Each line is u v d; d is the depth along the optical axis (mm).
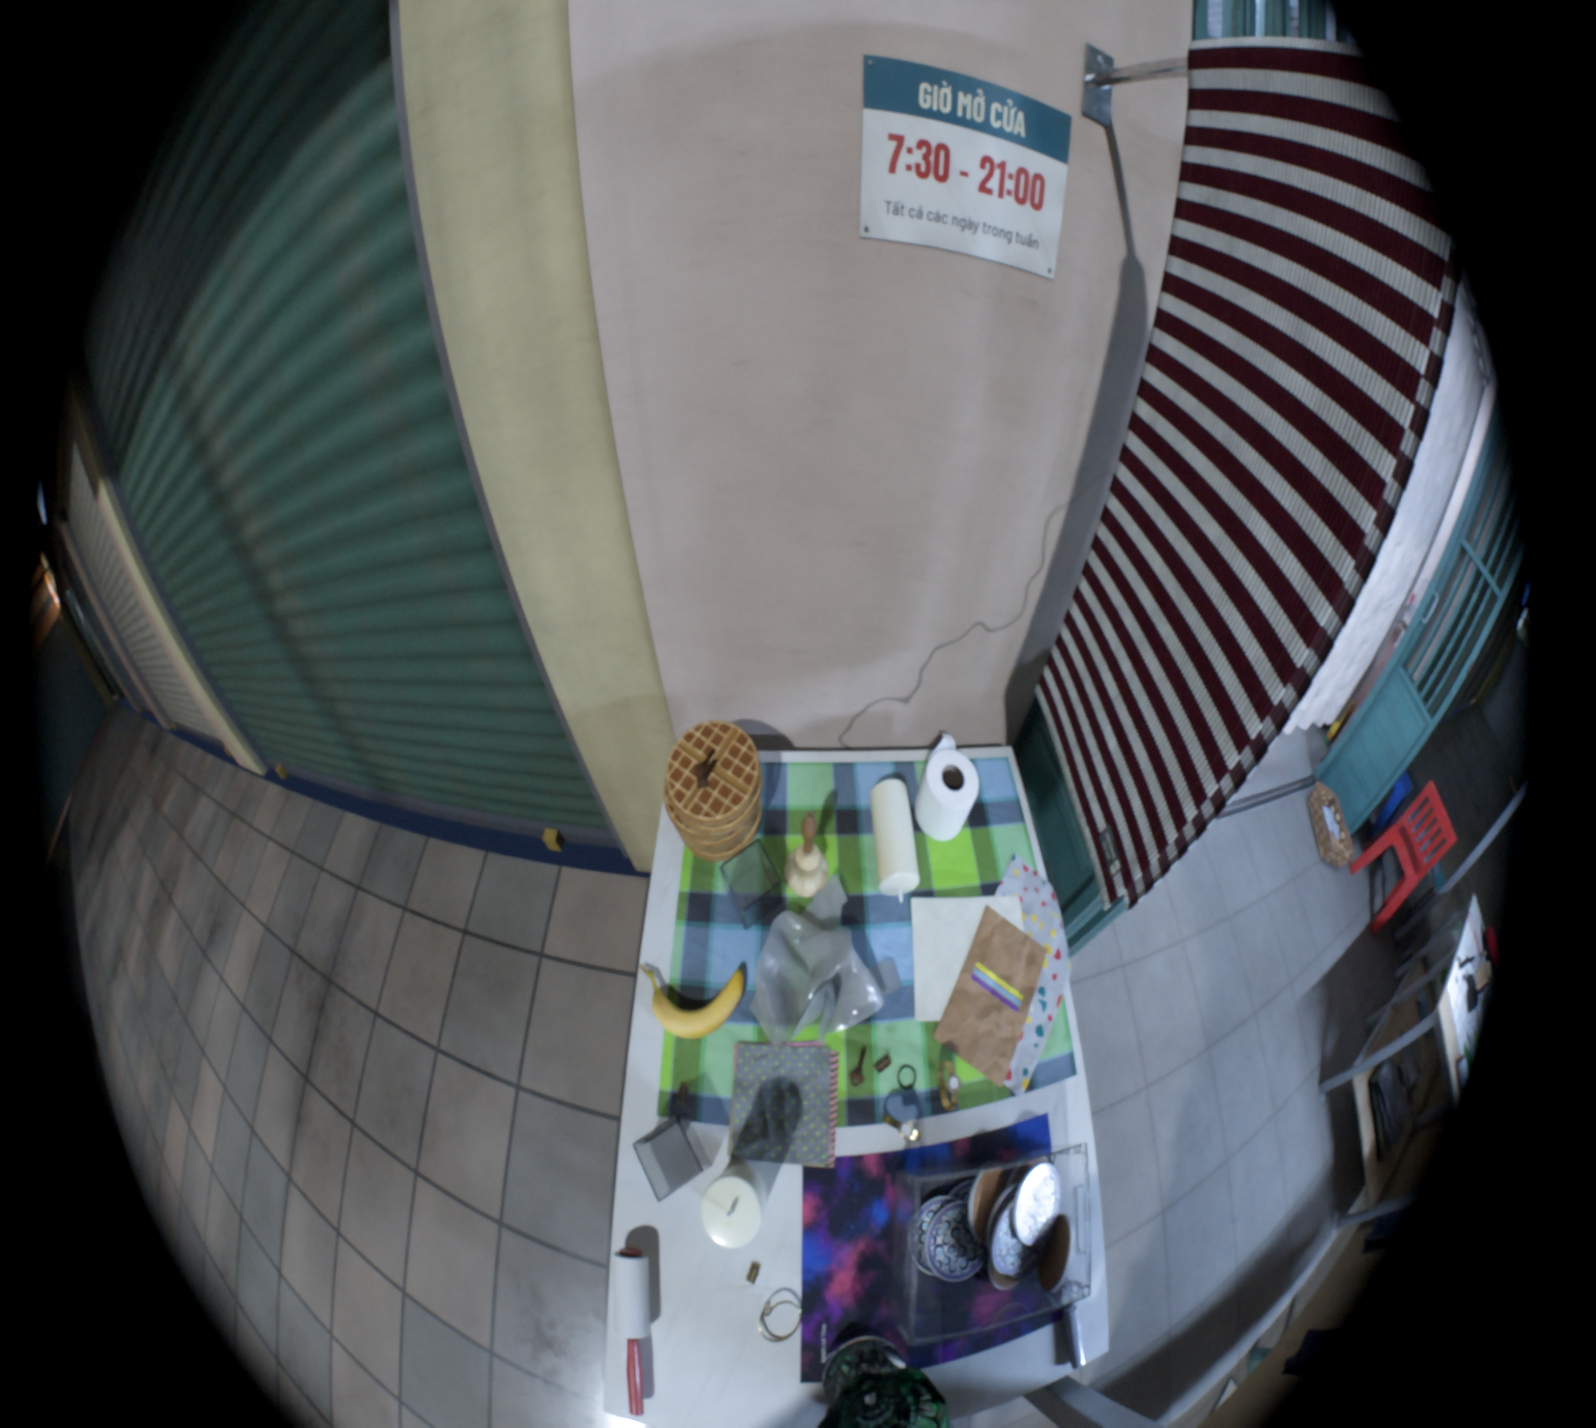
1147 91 241
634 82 328
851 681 919
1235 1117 717
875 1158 488
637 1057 577
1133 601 392
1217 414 238
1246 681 232
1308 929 995
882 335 530
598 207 422
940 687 924
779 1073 567
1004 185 385
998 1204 377
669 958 676
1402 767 718
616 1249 396
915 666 890
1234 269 175
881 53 309
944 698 944
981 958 652
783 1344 325
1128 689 403
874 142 379
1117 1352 409
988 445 611
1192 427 273
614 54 301
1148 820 358
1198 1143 732
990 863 757
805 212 439
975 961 650
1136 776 384
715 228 452
